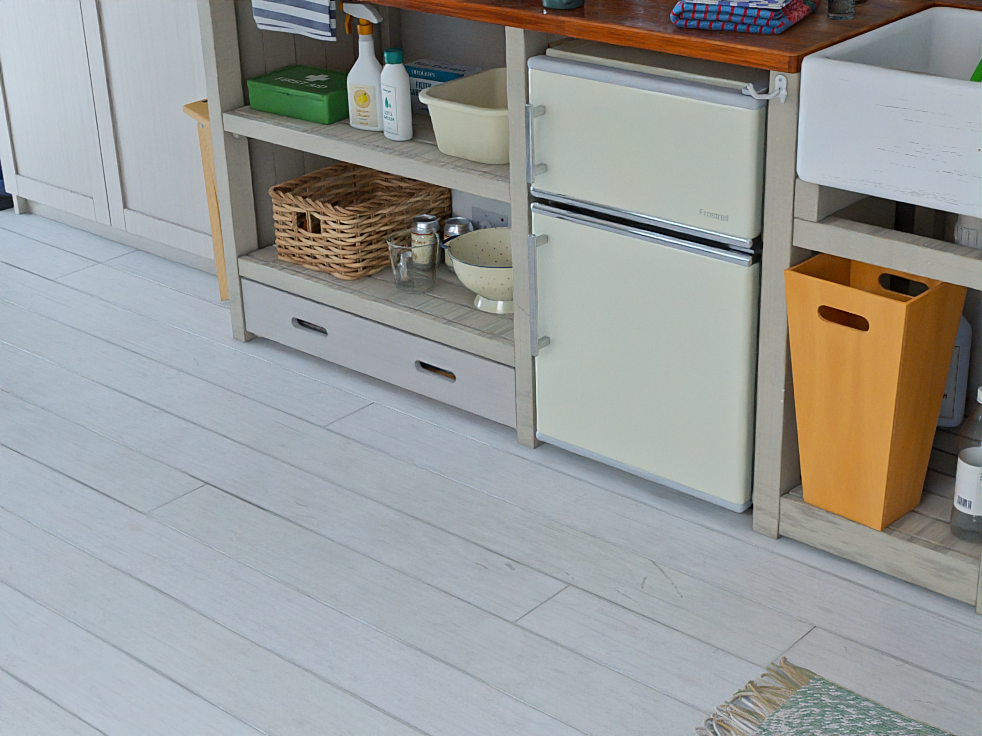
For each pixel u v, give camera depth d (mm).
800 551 2979
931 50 2898
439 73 3554
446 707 2591
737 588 2875
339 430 3483
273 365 3798
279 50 3807
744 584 2886
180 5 3983
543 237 3116
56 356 3886
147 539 3096
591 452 3243
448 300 3557
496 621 2805
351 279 3673
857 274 2904
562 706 2583
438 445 3406
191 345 3919
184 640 2785
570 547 3018
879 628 2750
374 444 3419
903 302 2633
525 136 3019
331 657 2725
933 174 2534
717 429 3003
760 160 2771
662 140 2867
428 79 3578
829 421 2839
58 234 4663
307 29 3357
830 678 2628
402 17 4033
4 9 4497
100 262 4449
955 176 2511
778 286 2824
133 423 3547
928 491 2987
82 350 3913
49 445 3465
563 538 3048
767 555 2971
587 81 2936
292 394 3653
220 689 2655
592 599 2857
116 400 3655
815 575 2905
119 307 4152
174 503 3219
